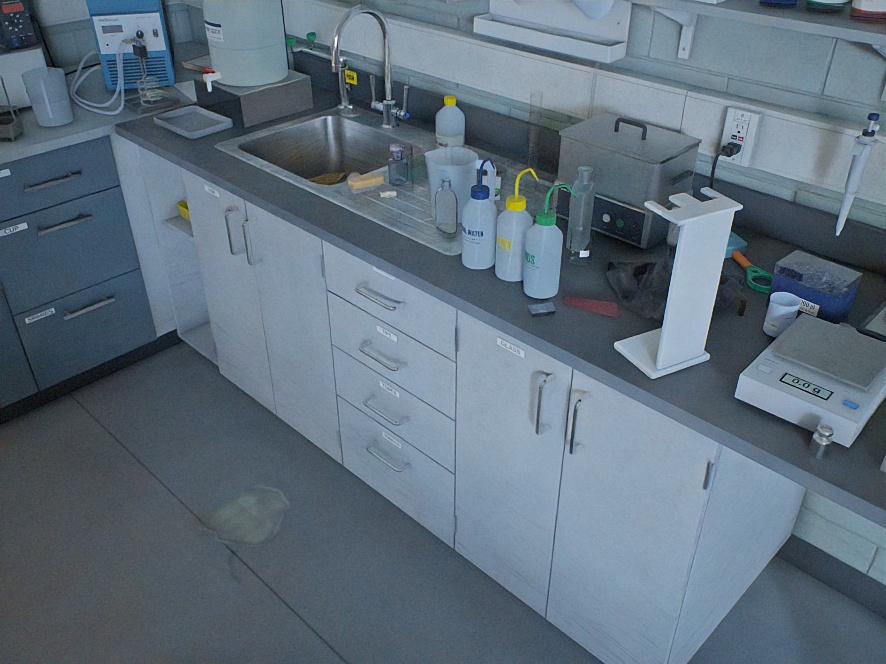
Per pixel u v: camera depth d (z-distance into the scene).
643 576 1.613
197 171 2.197
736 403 1.338
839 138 1.611
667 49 1.846
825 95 1.645
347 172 2.583
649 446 1.456
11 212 2.372
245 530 2.294
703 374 1.404
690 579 1.556
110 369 2.901
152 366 2.949
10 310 2.490
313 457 2.544
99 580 2.154
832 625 2.031
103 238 2.610
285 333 2.286
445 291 1.642
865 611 2.066
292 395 2.416
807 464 1.217
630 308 1.572
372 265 1.788
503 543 1.926
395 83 2.500
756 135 1.716
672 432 1.404
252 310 2.375
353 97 2.670
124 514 2.349
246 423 2.682
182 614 2.064
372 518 2.330
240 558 2.212
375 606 2.080
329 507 2.367
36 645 1.993
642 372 1.409
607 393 1.477
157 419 2.701
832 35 1.405
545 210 1.540
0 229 2.369
